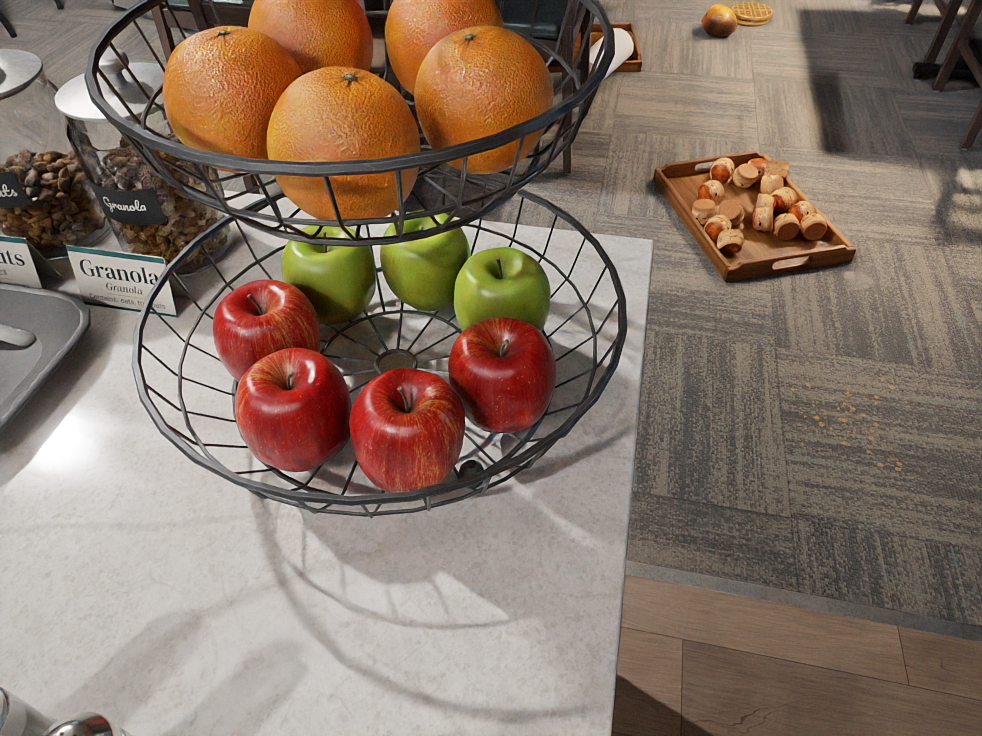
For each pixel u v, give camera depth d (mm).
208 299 652
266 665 425
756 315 1888
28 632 442
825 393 1700
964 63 2872
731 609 1339
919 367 1754
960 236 2108
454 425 451
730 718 1210
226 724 404
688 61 2932
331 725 402
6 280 653
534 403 483
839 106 2654
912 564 1398
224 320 502
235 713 408
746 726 1201
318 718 405
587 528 485
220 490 510
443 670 422
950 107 2633
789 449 1589
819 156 2420
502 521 490
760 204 2124
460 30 383
